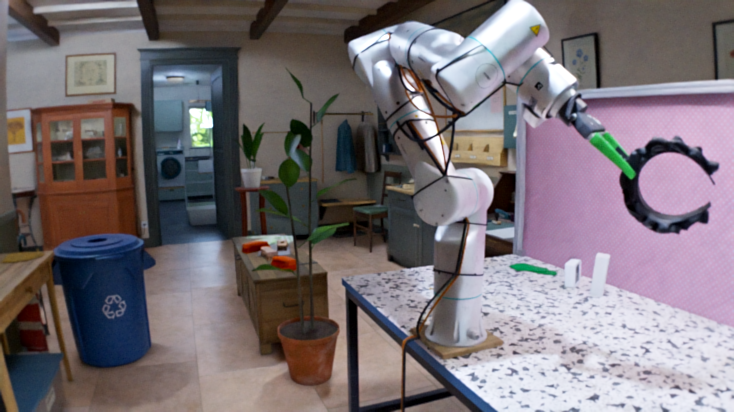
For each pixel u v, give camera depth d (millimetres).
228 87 5737
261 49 5818
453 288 1087
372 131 5970
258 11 5026
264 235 3927
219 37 5601
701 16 1965
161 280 4252
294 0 4671
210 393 2288
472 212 1064
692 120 1160
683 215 703
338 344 2926
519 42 734
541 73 791
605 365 960
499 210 3097
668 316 1191
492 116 3812
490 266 1828
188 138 10534
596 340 1096
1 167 2216
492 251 3111
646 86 1279
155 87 10086
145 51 5258
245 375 2502
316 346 2331
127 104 4992
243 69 5773
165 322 3232
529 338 1145
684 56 2108
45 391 1693
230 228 6104
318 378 2399
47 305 3410
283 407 2184
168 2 4293
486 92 770
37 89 4843
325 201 6199
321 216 6329
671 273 1263
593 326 1185
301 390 2354
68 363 2248
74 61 4956
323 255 5214
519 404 844
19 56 4688
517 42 733
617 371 925
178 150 9958
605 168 1512
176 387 2325
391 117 1072
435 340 1117
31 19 3746
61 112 4583
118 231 5006
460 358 1060
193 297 3798
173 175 9959
